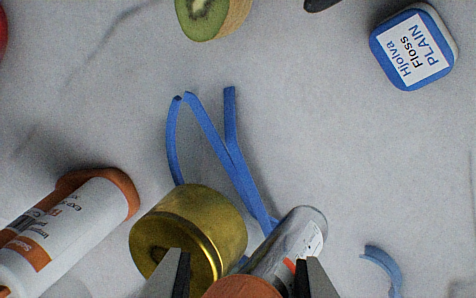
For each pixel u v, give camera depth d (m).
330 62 0.421
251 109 0.468
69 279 1.005
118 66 0.510
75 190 0.579
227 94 0.462
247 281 0.112
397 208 0.449
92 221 0.520
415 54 0.369
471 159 0.404
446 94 0.393
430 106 0.401
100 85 0.529
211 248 0.427
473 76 0.379
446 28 0.369
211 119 0.490
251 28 0.437
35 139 0.604
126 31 0.490
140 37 0.486
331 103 0.435
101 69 0.520
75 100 0.552
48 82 0.558
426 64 0.369
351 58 0.412
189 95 0.443
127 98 0.522
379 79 0.410
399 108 0.412
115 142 0.553
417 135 0.415
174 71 0.486
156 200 0.562
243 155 0.492
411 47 0.368
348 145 0.444
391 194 0.446
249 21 0.435
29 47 0.549
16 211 0.678
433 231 0.443
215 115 0.487
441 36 0.359
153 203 0.566
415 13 0.358
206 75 0.473
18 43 0.554
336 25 0.406
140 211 0.579
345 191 0.463
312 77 0.432
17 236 0.487
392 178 0.439
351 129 0.437
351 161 0.449
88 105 0.547
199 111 0.447
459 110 0.393
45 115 0.581
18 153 0.628
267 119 0.466
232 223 0.450
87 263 0.658
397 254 0.467
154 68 0.494
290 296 0.124
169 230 0.429
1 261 0.457
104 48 0.508
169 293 0.111
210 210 0.444
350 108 0.430
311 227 0.155
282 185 0.488
